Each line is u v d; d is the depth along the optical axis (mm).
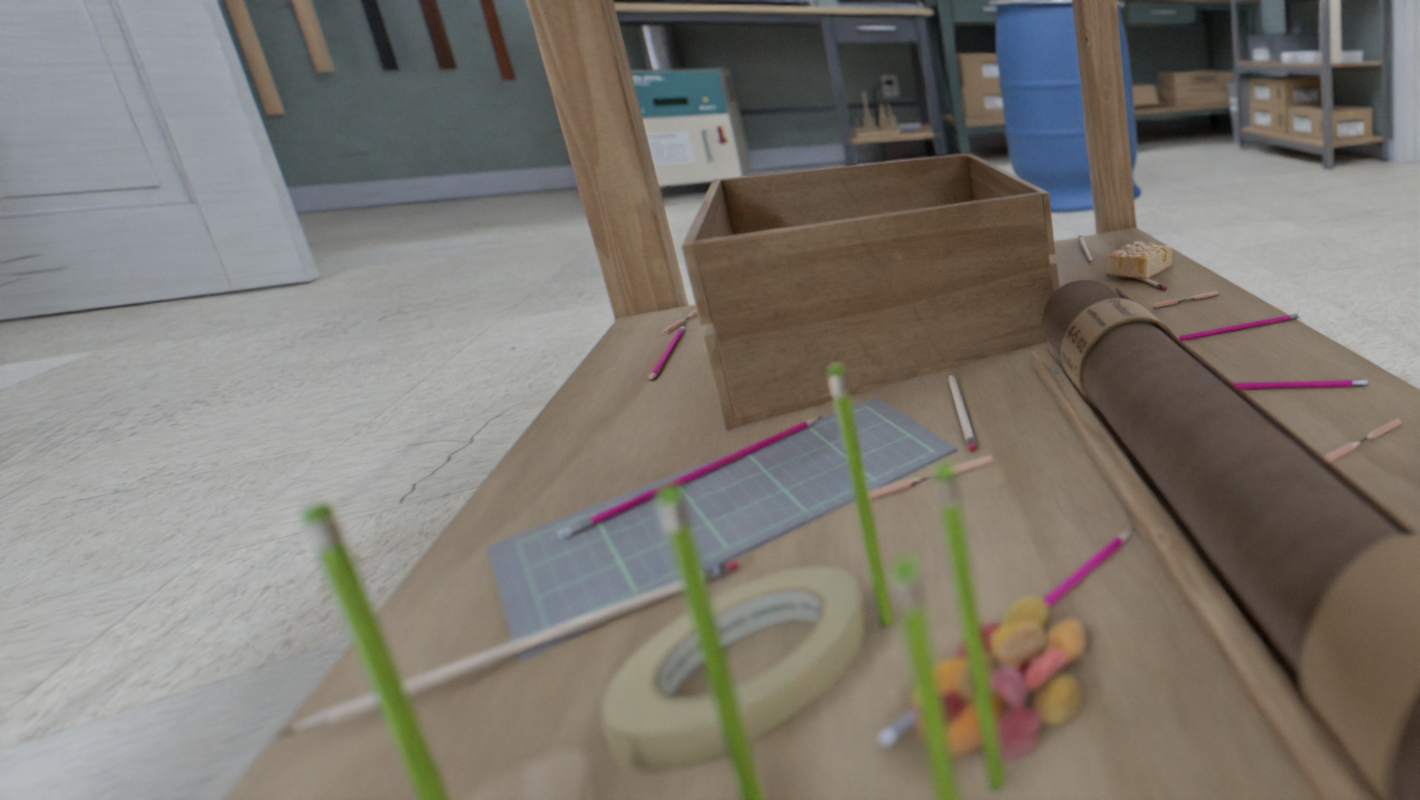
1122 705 391
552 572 496
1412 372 1199
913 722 380
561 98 920
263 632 689
